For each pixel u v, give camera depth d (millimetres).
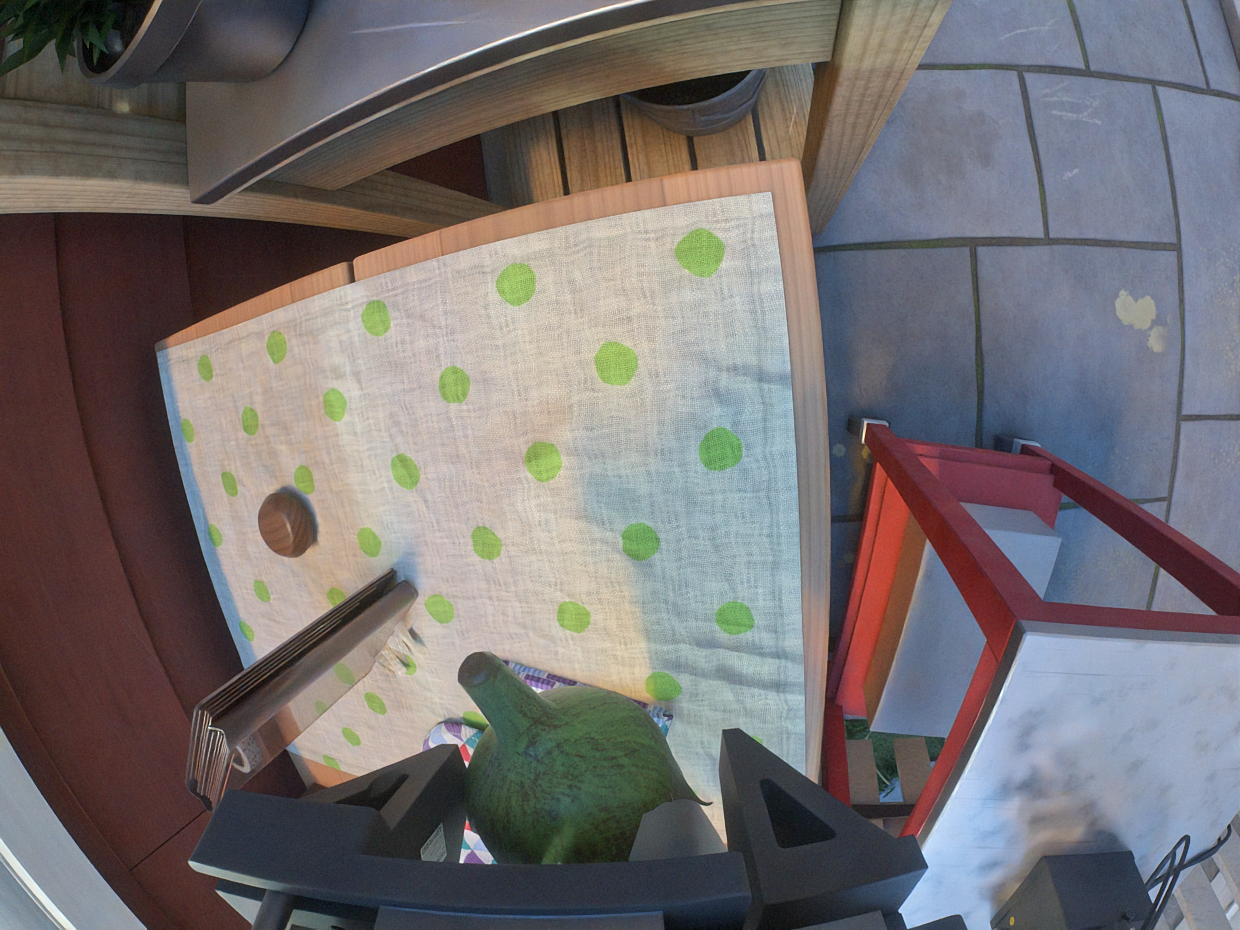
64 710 216
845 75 232
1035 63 587
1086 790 245
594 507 212
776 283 169
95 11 113
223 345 250
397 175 418
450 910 60
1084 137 600
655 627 219
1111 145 584
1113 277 655
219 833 66
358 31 180
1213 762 208
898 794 1049
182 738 289
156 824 255
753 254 168
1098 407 725
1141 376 680
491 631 246
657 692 229
